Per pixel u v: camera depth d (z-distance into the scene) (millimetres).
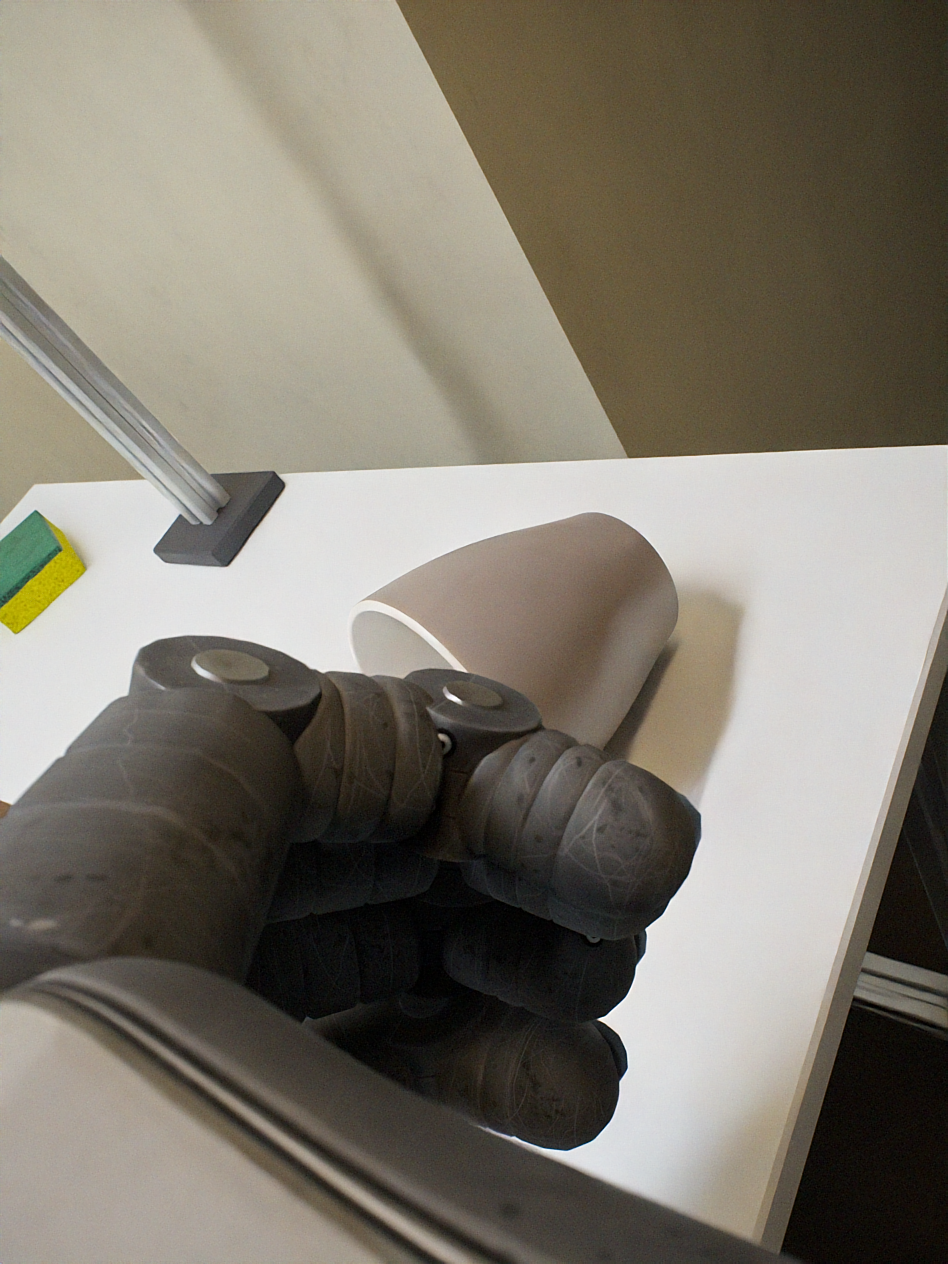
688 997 223
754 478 321
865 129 796
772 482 315
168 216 578
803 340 747
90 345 769
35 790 69
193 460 470
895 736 238
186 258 606
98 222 618
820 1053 206
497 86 440
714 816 249
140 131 525
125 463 855
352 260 533
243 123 484
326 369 638
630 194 536
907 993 686
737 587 294
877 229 846
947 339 1055
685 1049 216
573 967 132
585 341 518
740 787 251
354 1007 142
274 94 458
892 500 285
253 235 555
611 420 548
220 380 718
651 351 573
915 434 1004
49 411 797
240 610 438
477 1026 146
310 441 732
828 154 743
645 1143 208
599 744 251
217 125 494
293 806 86
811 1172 833
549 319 499
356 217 503
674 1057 216
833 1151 834
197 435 817
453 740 102
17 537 579
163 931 57
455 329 542
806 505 301
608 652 243
